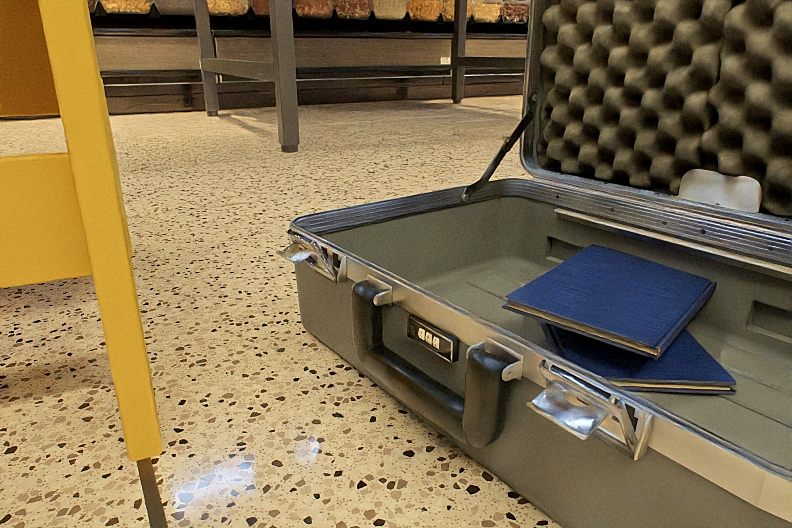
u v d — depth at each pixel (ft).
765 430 1.345
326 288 1.594
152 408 1.253
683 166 1.875
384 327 1.391
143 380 1.229
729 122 1.674
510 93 10.991
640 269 1.831
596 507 0.970
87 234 1.118
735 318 1.717
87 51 1.047
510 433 1.105
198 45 7.331
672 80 1.780
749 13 1.606
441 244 2.161
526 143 2.287
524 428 1.068
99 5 7.426
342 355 1.625
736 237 1.669
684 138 1.833
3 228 1.132
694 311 1.576
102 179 1.106
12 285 1.172
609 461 0.920
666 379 1.465
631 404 0.849
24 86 1.605
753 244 1.636
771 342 1.649
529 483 1.098
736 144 1.753
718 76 1.735
